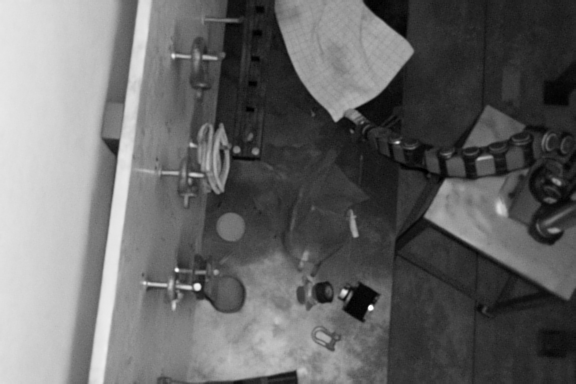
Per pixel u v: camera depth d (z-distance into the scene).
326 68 2.271
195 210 1.820
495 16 3.231
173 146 1.389
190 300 1.879
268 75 2.266
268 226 2.178
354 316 2.072
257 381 2.070
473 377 2.938
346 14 2.306
